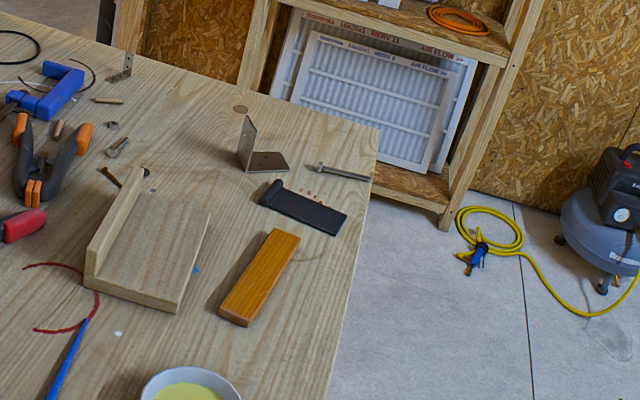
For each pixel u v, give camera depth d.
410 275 1.822
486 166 2.237
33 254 0.595
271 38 2.268
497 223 2.129
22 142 0.720
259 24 1.976
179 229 0.645
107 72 0.952
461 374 1.488
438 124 2.099
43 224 0.628
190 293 0.591
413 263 1.875
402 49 2.138
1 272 0.564
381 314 1.658
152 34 2.443
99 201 0.687
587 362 1.555
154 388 0.465
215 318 0.567
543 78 2.068
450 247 1.971
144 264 0.590
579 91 2.043
